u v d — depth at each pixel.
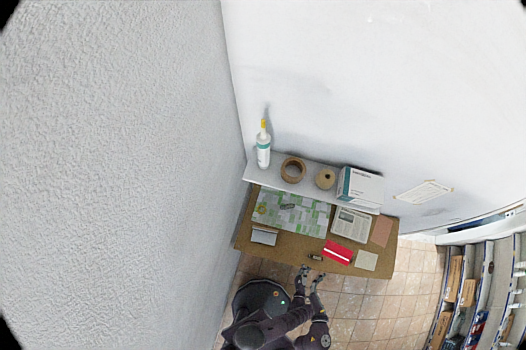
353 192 0.656
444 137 0.382
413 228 1.350
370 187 0.666
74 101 0.097
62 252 0.097
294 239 1.099
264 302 1.433
